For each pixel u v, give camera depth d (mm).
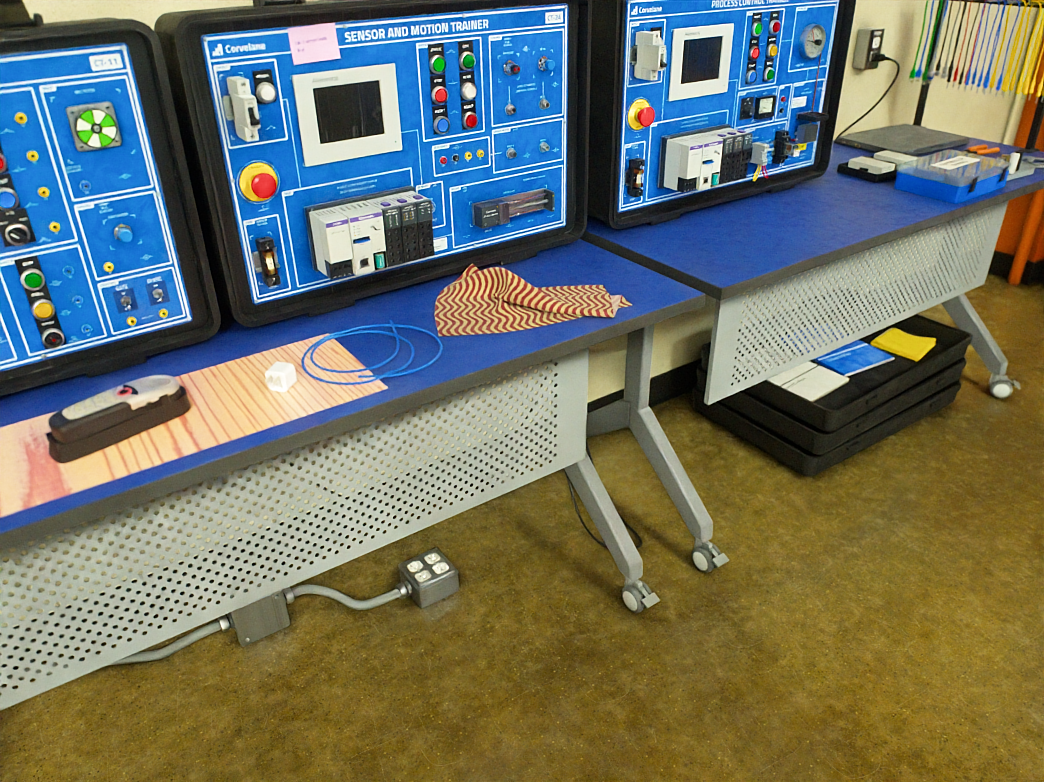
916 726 1520
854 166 2102
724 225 1766
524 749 1497
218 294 1384
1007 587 1830
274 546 1298
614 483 2199
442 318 1372
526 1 1391
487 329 1331
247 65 1173
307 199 1312
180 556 1205
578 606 1809
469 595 1844
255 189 1228
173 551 1194
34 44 1016
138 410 1064
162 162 1165
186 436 1069
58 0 1242
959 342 2471
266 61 1186
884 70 2520
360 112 1299
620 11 1485
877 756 1467
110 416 1036
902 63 2559
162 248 1213
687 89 1677
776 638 1717
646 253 1625
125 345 1244
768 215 1821
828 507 2094
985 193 1947
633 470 2249
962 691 1586
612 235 1721
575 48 1489
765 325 1830
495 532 2032
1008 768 1437
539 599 1829
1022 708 1547
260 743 1514
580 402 1577
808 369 2372
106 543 1126
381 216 1310
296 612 1805
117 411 1041
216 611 1286
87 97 1073
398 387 1173
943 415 2467
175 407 1100
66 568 1107
